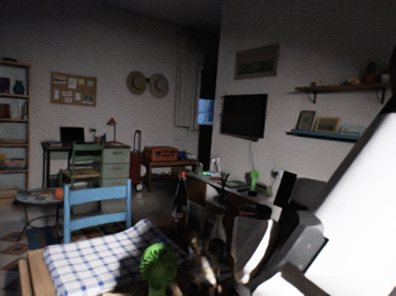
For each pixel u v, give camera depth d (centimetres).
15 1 373.1
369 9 222.3
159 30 484.3
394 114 26.5
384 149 25.5
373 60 219.1
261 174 308.6
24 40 382.2
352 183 26.0
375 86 203.6
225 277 97.5
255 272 28.7
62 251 105.2
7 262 237.3
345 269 24.1
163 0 402.5
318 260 25.2
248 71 324.0
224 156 358.9
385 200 24.1
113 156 408.9
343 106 236.6
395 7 208.9
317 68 255.6
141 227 125.1
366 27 223.6
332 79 244.4
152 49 481.3
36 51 390.7
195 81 536.3
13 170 367.3
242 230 49.9
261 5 310.0
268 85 301.0
